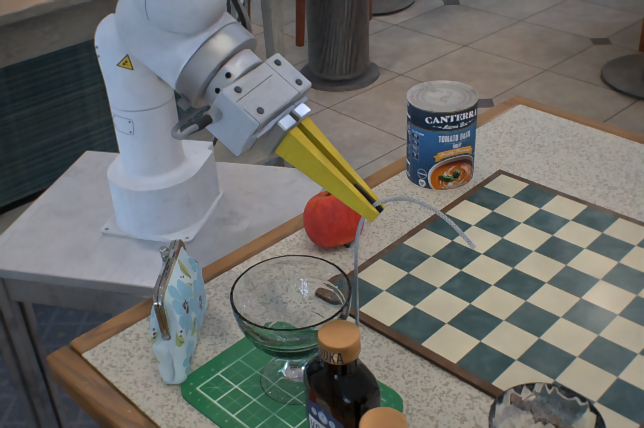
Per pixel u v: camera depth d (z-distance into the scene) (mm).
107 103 2294
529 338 773
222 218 1084
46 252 1036
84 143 2309
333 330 588
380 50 3419
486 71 3183
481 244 906
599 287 832
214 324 820
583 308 806
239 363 766
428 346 770
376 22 3709
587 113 2835
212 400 727
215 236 1049
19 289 1027
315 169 660
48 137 2219
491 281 849
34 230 1081
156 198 1015
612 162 1056
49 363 787
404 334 786
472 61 3273
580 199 975
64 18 1716
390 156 2641
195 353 785
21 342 1080
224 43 638
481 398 718
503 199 983
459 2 3888
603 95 2951
